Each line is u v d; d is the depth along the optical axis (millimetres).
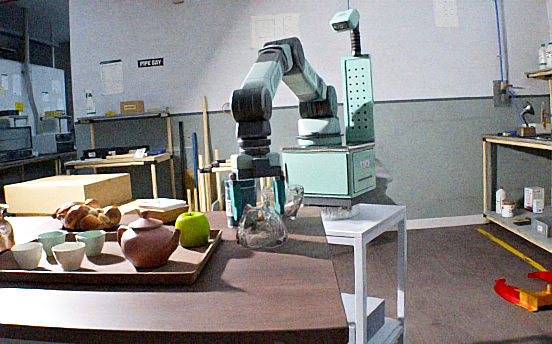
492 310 2111
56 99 7203
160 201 1324
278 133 3907
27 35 6148
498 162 3795
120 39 3933
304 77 1294
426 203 3869
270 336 551
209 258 878
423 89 3792
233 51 3876
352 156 1429
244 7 3838
